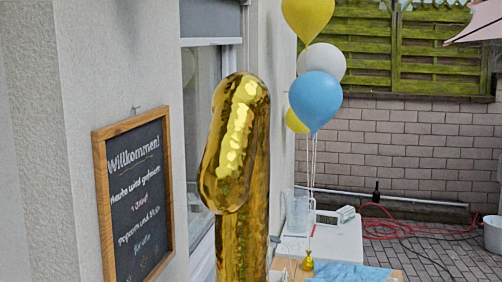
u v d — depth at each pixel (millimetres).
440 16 4506
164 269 977
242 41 1880
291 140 3163
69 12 607
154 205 902
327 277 2059
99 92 689
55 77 595
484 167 4647
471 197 4746
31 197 650
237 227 699
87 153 664
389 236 4233
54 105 605
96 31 673
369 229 4435
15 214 664
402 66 4699
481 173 4668
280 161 2668
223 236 710
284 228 2770
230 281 723
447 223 4572
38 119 617
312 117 1871
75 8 619
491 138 4567
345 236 2655
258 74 1898
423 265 3736
